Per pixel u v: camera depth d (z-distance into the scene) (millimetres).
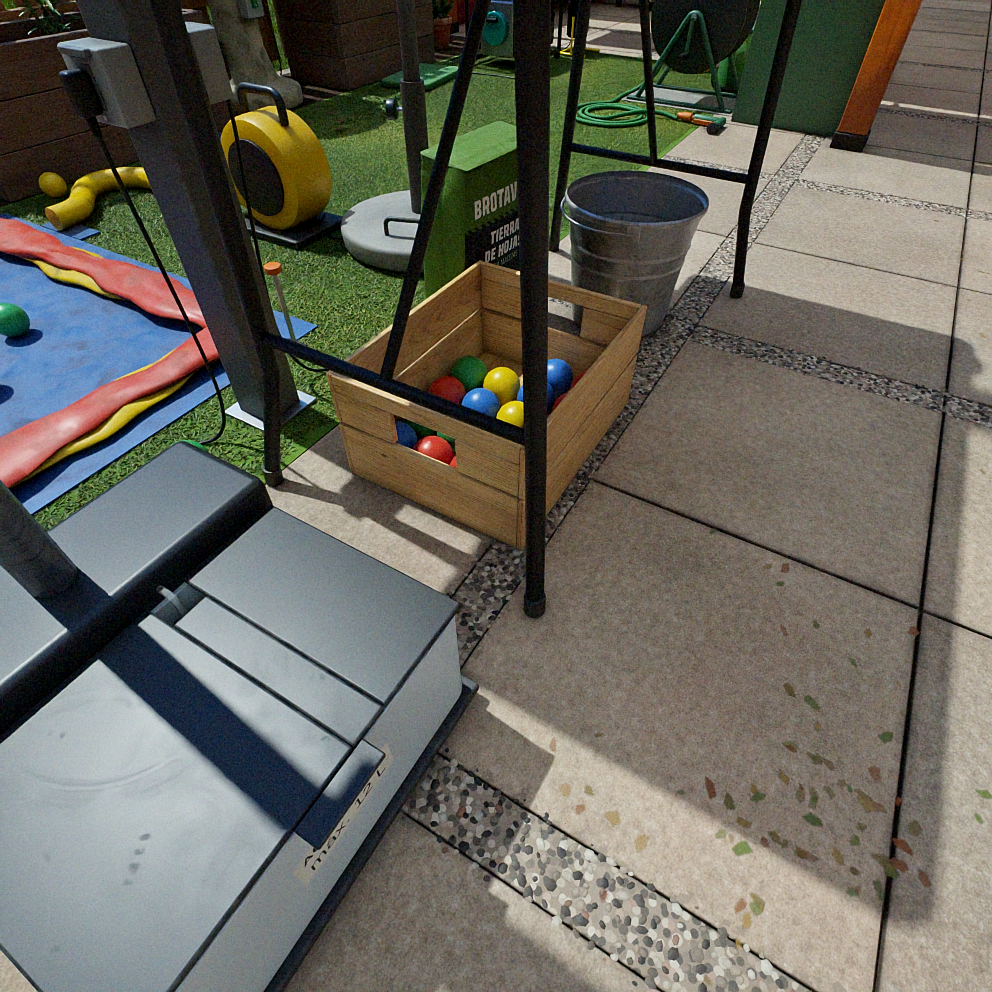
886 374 1186
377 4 2650
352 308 1359
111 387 1074
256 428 1064
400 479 921
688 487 966
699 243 1601
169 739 477
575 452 929
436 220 1066
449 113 638
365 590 576
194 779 456
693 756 673
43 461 960
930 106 2546
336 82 2705
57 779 455
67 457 997
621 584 835
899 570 853
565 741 684
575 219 1140
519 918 569
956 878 592
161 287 1333
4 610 524
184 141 751
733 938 560
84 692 504
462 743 682
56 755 468
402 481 921
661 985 536
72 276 1408
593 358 1083
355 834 554
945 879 592
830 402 1122
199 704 497
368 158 2064
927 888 587
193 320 1257
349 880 564
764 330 1299
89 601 531
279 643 536
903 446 1037
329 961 546
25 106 1723
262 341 785
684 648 766
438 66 2913
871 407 1112
